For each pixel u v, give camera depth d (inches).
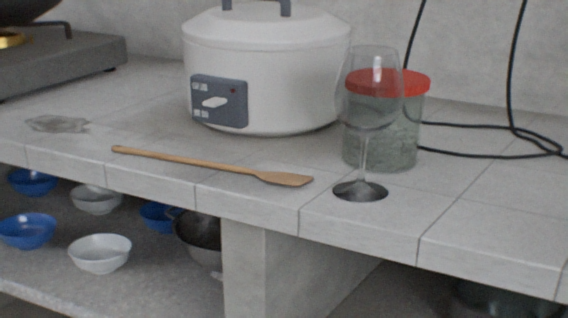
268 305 41.49
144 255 57.79
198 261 52.11
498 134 45.24
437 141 43.96
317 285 47.08
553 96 48.48
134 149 41.22
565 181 38.40
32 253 57.94
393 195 36.56
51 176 69.61
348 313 50.39
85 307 50.85
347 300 51.92
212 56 41.66
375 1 51.34
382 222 33.73
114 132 44.99
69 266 56.09
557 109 48.76
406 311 50.72
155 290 52.98
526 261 30.46
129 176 39.68
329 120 44.86
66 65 53.26
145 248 58.86
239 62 41.12
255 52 40.63
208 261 51.26
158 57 63.14
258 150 42.24
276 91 41.95
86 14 64.96
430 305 51.45
